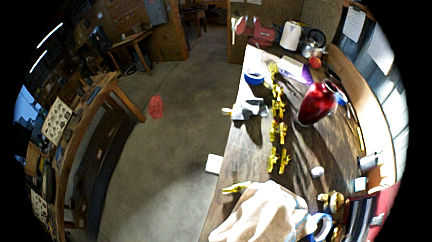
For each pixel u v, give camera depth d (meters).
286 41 0.587
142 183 1.150
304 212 0.190
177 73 2.094
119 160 1.308
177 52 2.170
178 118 1.551
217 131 1.404
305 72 0.508
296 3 0.714
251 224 0.197
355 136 0.284
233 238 0.187
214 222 0.243
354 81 0.322
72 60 2.599
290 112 0.383
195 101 1.672
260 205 0.212
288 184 0.268
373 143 0.179
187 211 0.989
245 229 0.194
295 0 0.679
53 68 1.547
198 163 1.234
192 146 1.337
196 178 1.156
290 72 0.505
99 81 0.838
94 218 0.839
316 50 0.496
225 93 1.701
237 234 0.191
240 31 0.646
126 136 1.491
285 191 0.256
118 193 1.080
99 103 0.799
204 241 0.217
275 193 0.217
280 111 0.367
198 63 2.205
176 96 1.766
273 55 0.601
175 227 0.902
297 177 0.272
